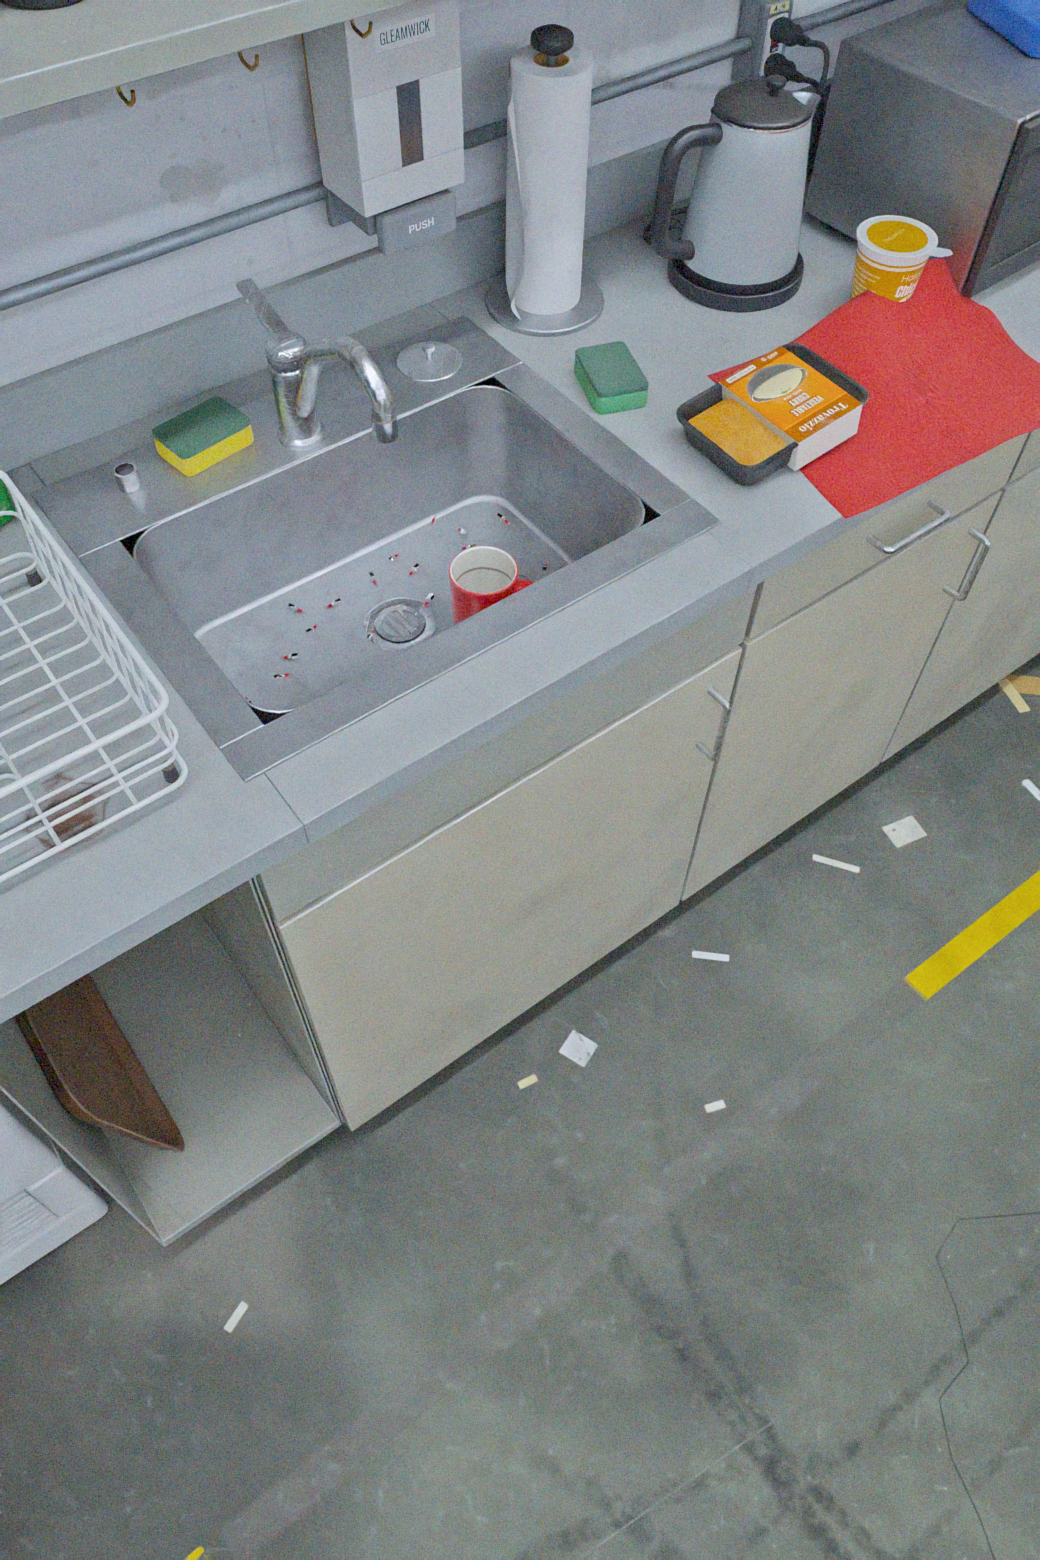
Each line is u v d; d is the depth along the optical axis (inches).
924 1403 60.59
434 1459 58.89
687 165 62.47
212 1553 56.45
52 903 37.24
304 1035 55.08
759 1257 64.85
